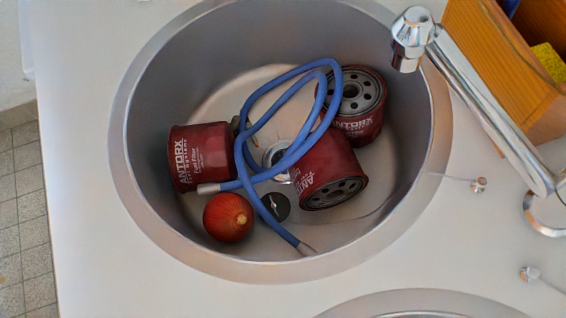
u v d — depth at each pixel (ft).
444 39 0.993
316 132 1.847
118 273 1.516
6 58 4.499
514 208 1.485
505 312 1.352
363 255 1.463
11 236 4.815
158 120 2.040
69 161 1.717
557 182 1.268
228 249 2.032
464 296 1.382
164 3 2.015
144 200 1.611
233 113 2.340
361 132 2.017
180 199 2.137
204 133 1.936
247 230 1.912
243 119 2.233
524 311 1.351
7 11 4.039
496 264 1.416
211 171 1.922
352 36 2.047
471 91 1.076
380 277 1.433
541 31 1.457
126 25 1.981
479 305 1.367
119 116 1.778
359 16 1.921
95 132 1.761
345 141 1.929
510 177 1.530
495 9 1.326
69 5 2.067
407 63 1.078
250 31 2.151
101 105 1.813
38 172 5.116
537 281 1.383
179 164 1.908
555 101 1.211
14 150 5.272
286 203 2.060
